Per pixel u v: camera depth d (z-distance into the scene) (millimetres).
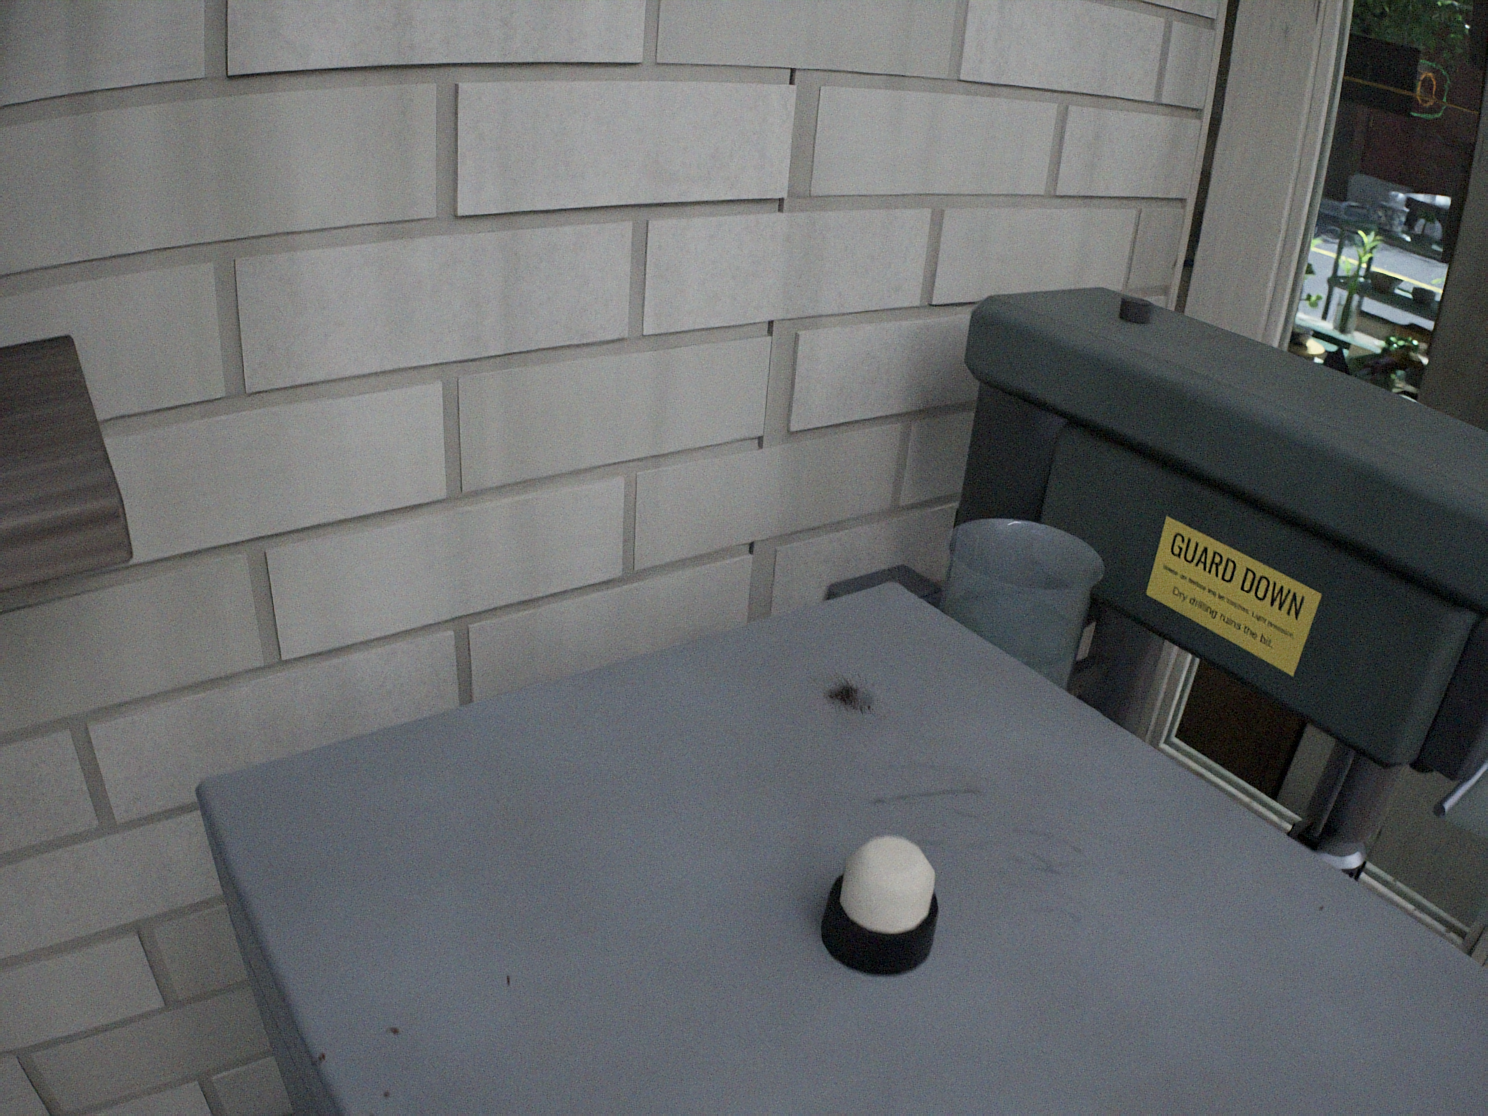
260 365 494
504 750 419
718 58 559
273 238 473
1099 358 595
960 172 692
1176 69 765
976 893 369
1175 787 427
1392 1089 292
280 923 329
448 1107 277
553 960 329
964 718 461
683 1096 289
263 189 458
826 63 598
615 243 575
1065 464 648
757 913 354
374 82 466
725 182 594
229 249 463
